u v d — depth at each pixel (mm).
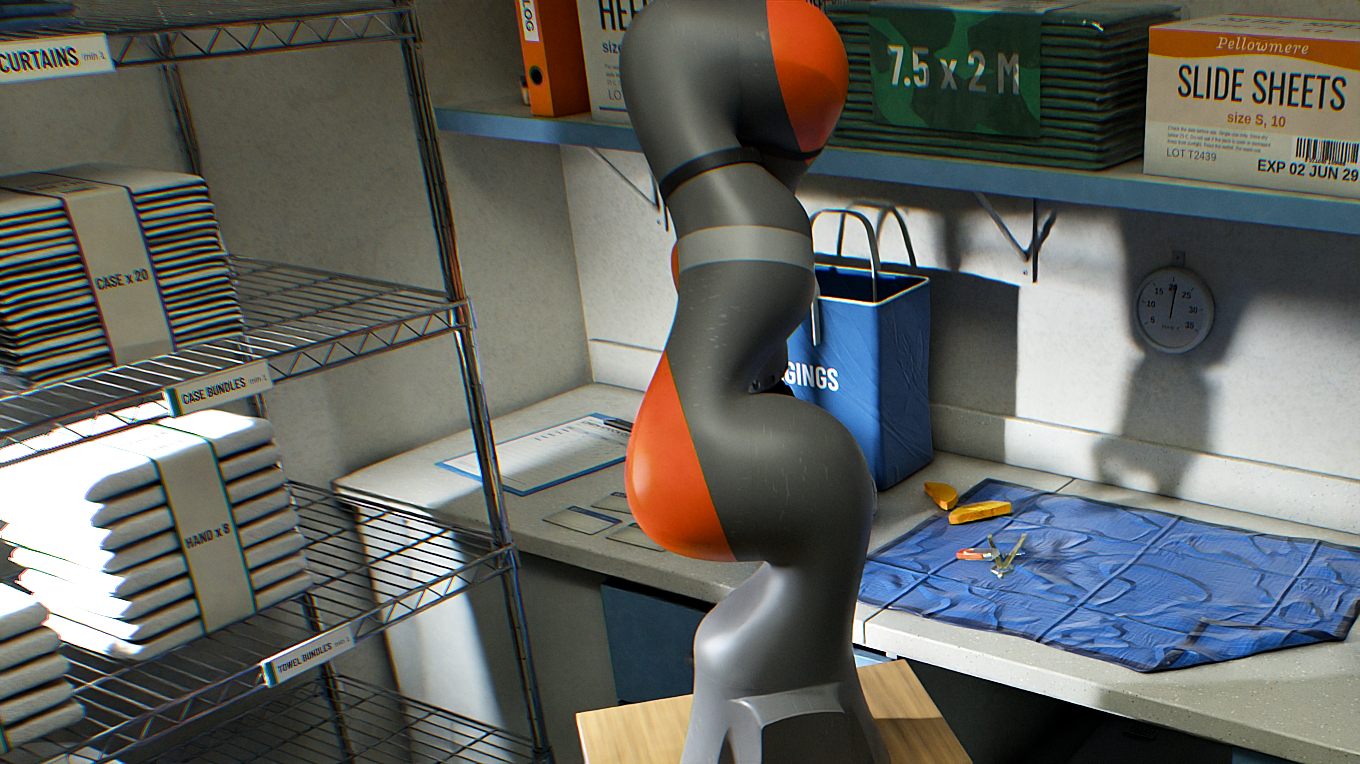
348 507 2426
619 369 2764
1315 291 2072
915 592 2002
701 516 1440
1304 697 1757
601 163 2594
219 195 2107
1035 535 2174
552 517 2222
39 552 1716
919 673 2029
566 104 2251
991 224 2273
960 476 2385
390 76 2297
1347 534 2185
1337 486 2164
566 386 2780
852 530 1492
